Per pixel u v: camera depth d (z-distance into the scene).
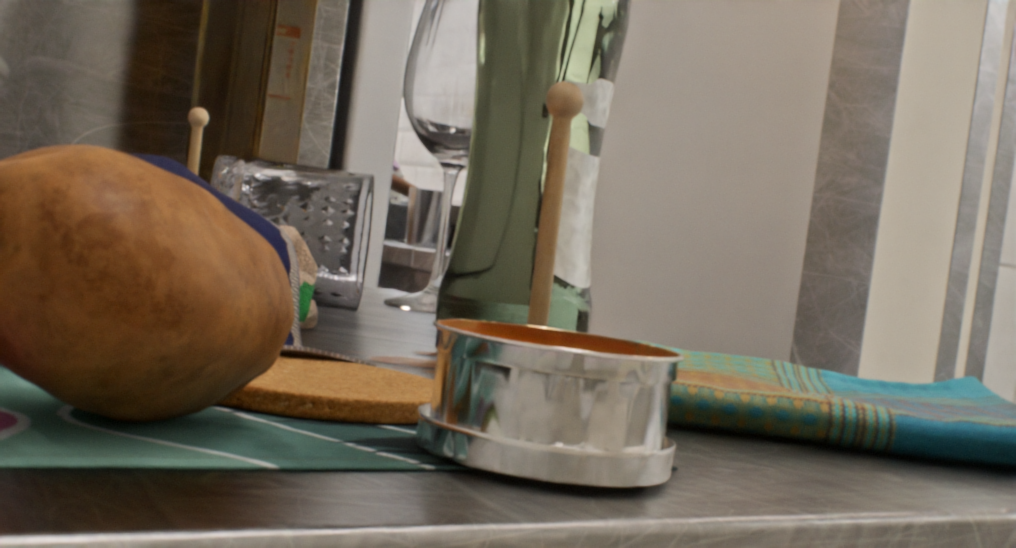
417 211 2.816
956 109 1.689
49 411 0.357
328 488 0.313
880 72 1.637
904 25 1.615
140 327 0.311
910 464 0.491
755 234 1.896
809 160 1.831
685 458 0.433
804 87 1.849
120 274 0.306
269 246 0.366
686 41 2.037
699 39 2.015
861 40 1.664
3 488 0.271
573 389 0.349
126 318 0.309
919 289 1.683
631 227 2.098
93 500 0.272
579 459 0.347
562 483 0.360
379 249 1.165
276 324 0.353
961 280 1.729
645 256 2.068
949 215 1.703
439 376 0.371
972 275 1.744
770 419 0.498
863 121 1.651
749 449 0.473
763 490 0.392
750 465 0.437
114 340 0.310
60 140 0.994
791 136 1.860
